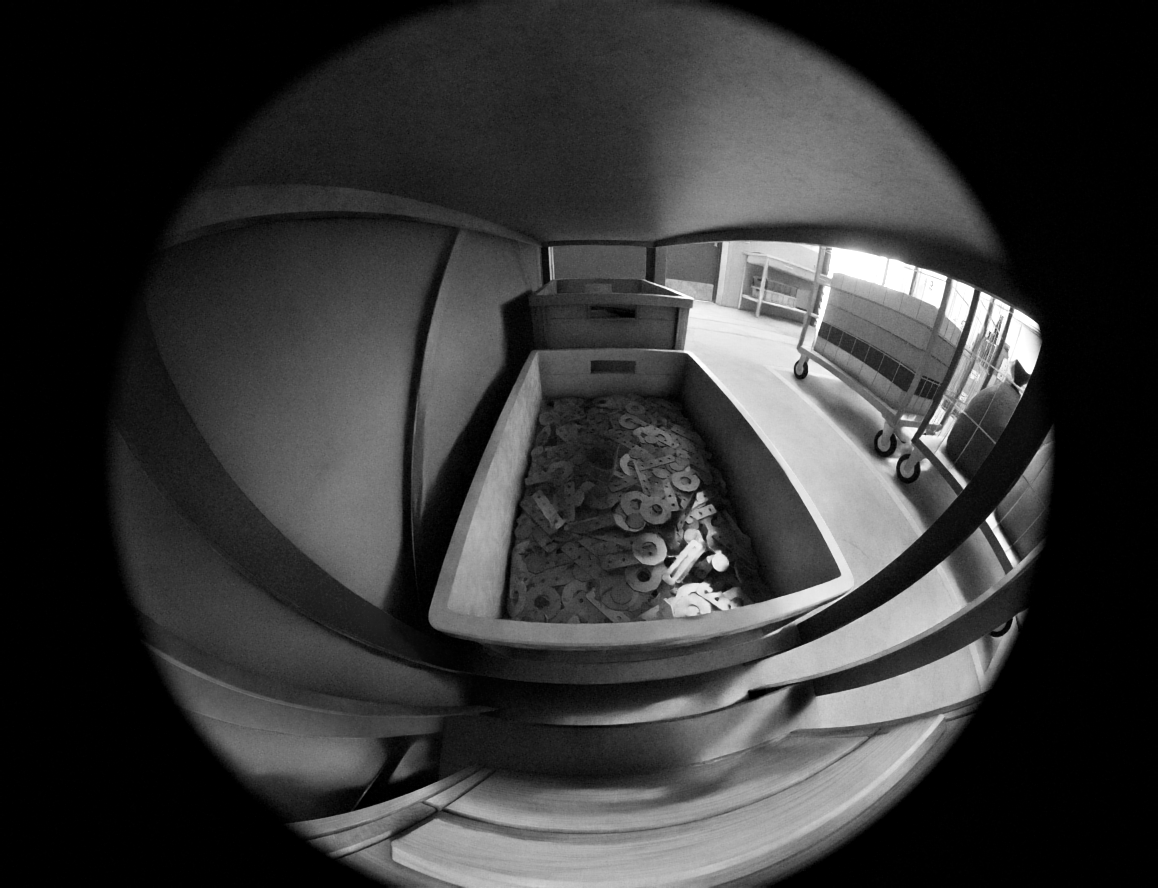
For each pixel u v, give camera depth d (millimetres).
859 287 679
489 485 297
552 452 499
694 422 578
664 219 393
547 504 406
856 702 187
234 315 57
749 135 64
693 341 1683
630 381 650
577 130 91
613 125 84
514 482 406
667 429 582
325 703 67
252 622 61
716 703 286
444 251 287
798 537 240
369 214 117
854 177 51
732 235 381
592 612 285
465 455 417
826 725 183
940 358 424
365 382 190
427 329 284
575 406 638
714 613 166
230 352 60
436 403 323
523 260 679
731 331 2029
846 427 881
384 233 167
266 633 67
